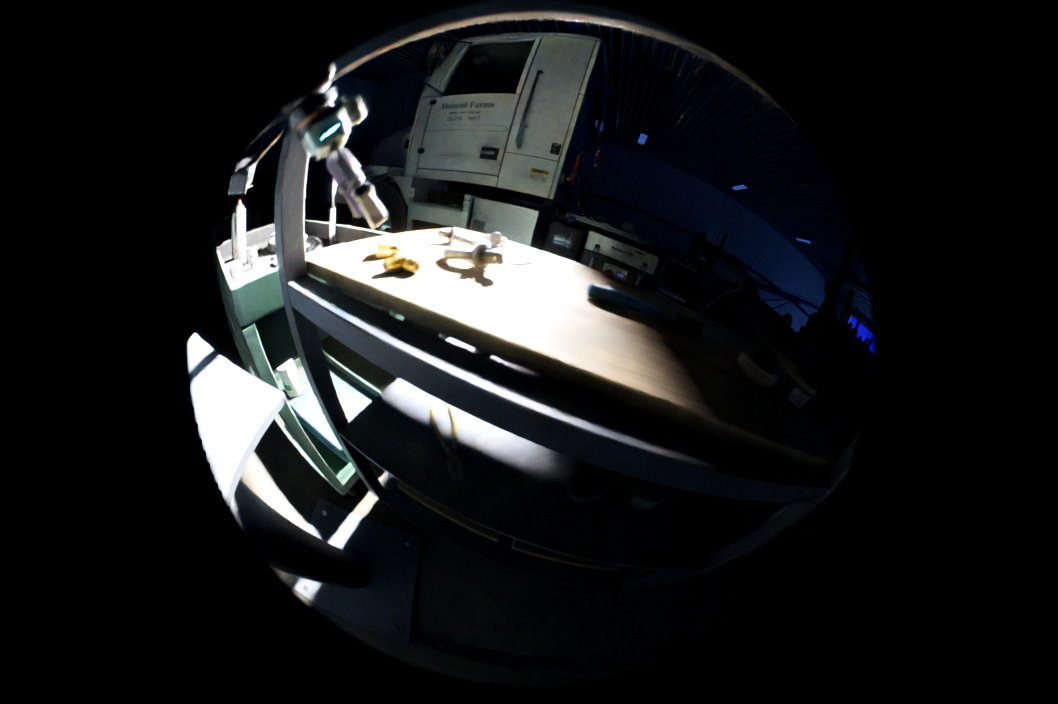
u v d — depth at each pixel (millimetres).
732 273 1464
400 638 244
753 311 1361
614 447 162
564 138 1397
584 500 408
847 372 1487
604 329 269
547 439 177
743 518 651
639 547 346
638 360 227
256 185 2519
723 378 251
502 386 180
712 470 148
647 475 168
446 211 1731
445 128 1530
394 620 302
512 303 263
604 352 222
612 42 2038
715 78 1682
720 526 789
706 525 804
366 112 4696
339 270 231
